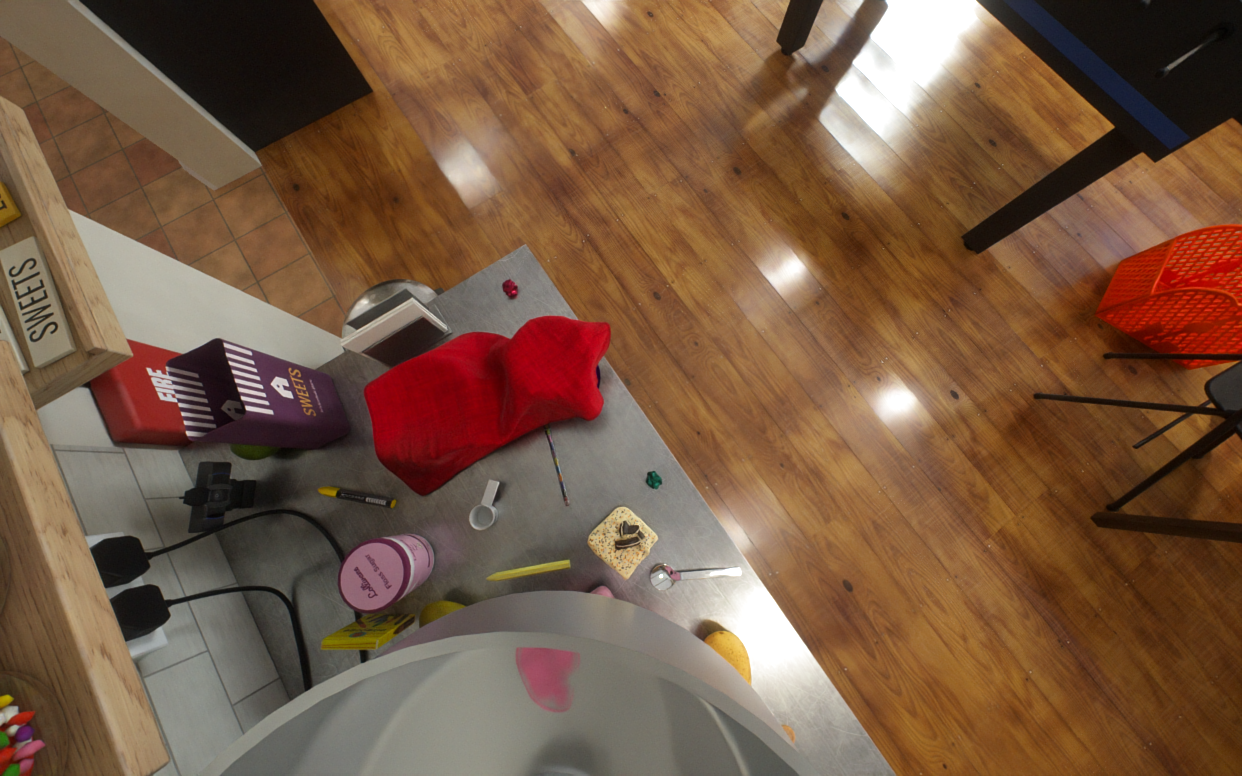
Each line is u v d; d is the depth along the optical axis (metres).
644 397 1.620
